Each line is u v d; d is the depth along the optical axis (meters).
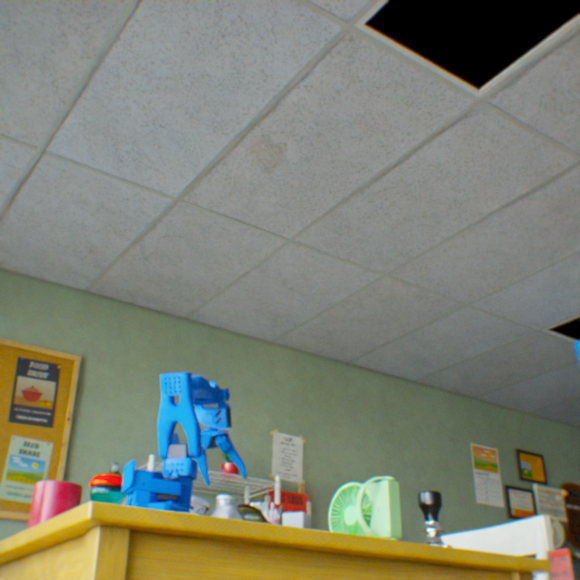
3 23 2.425
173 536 1.032
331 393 4.854
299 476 4.458
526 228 3.509
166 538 1.025
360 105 2.760
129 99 2.738
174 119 2.835
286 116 2.818
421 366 5.084
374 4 2.341
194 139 2.941
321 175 3.149
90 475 3.736
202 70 2.604
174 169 3.117
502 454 5.592
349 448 4.764
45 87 2.689
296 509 4.307
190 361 4.329
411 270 3.881
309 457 4.556
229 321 4.455
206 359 4.398
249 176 3.158
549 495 5.657
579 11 2.371
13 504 3.462
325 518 4.451
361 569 1.191
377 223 3.479
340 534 1.147
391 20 2.408
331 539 1.133
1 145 2.983
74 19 2.411
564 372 5.169
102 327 4.088
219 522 1.037
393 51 2.517
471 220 3.453
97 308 4.115
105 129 2.891
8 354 3.718
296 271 3.896
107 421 3.897
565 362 5.004
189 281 4.004
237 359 4.527
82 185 3.224
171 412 1.238
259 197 3.297
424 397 5.342
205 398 1.345
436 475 5.114
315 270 3.887
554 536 5.223
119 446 3.882
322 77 2.632
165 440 1.236
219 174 3.148
